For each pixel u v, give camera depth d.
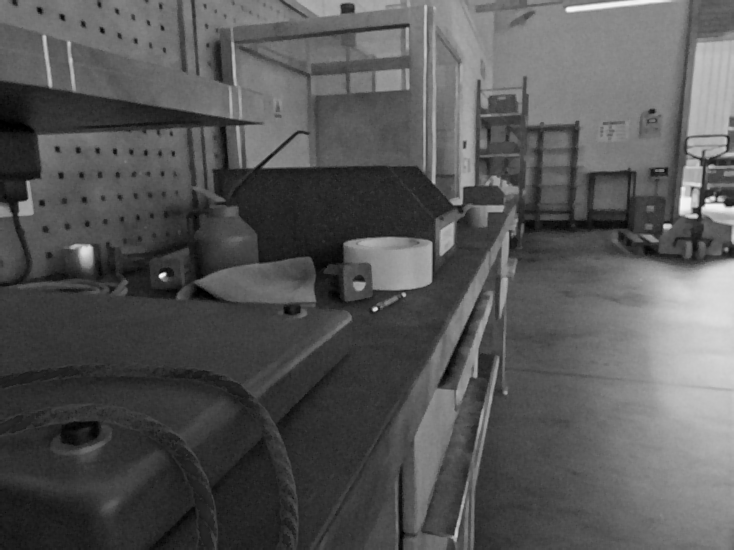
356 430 0.298
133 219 0.940
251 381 0.279
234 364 0.302
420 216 0.741
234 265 0.703
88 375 0.286
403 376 0.374
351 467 0.261
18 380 0.275
